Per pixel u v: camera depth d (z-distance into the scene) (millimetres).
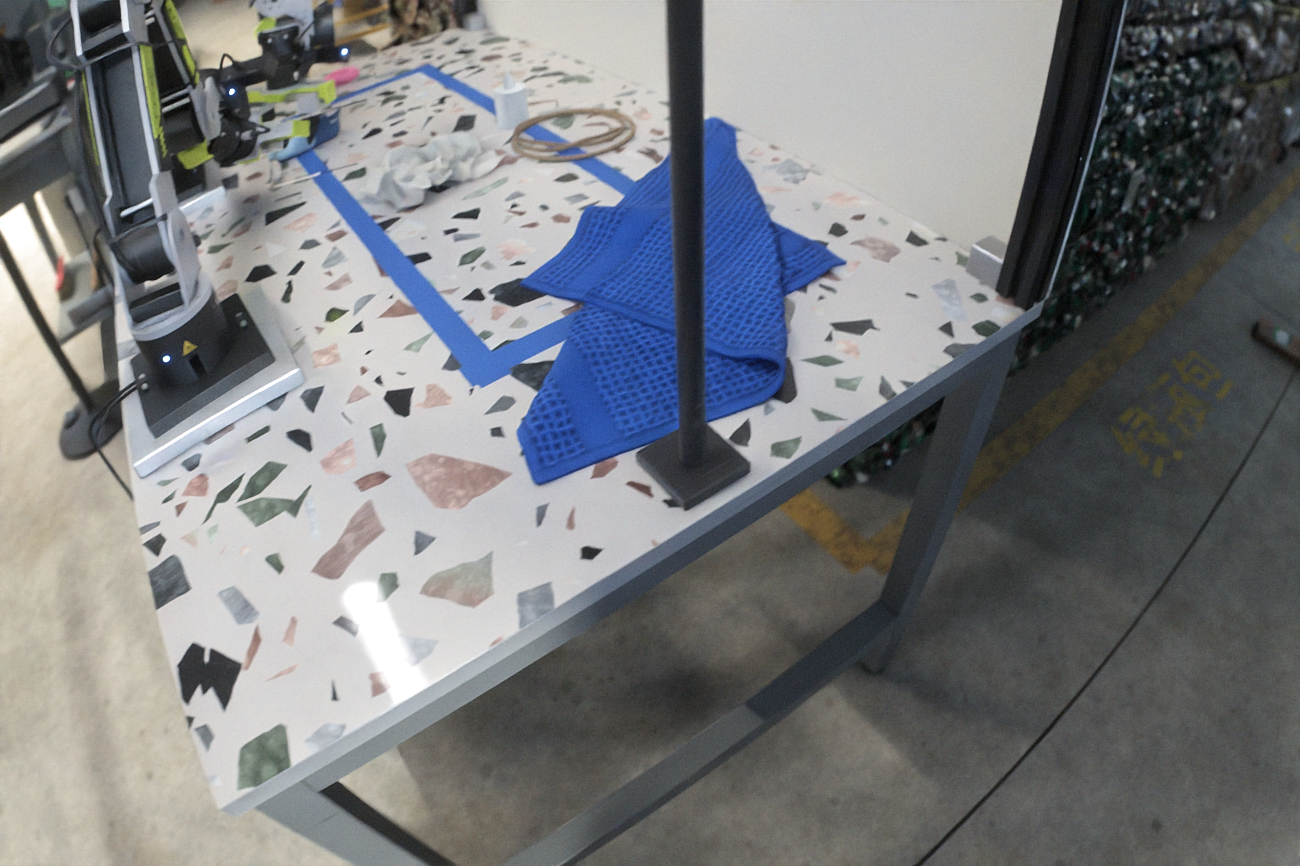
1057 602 1394
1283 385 1842
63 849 965
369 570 501
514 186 851
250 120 779
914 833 1115
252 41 4674
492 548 515
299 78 901
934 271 731
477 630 473
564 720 1255
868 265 734
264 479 555
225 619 469
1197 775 1129
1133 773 1149
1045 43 544
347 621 474
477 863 1080
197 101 616
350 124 1039
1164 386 1814
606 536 522
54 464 1643
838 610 1397
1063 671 1295
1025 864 1062
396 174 816
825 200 820
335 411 605
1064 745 1199
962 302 698
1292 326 2052
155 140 488
